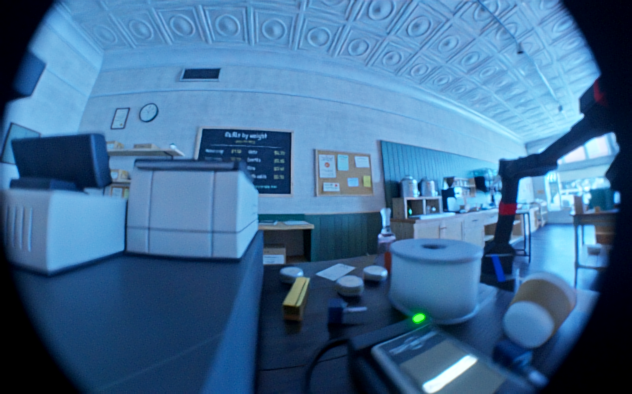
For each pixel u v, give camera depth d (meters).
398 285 0.222
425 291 0.181
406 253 0.216
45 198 0.058
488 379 0.054
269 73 2.124
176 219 0.145
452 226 1.856
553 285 0.091
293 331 0.179
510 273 0.311
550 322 0.070
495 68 1.773
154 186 0.143
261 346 0.149
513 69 1.665
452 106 2.945
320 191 2.024
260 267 0.278
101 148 0.127
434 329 0.118
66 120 1.185
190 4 1.196
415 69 2.209
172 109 1.750
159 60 1.731
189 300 0.075
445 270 0.171
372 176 2.217
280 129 2.013
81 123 1.387
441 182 2.533
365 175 2.202
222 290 0.093
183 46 1.698
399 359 0.094
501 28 1.169
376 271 0.326
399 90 2.618
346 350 0.143
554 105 2.063
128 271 0.092
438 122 2.820
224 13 1.391
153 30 1.362
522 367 0.058
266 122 2.009
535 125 3.021
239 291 0.095
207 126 1.811
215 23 1.487
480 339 0.113
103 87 1.517
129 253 0.124
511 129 3.512
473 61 1.787
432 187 2.125
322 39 1.845
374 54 2.032
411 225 1.720
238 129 1.904
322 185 2.041
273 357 0.134
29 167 0.091
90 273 0.073
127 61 1.594
